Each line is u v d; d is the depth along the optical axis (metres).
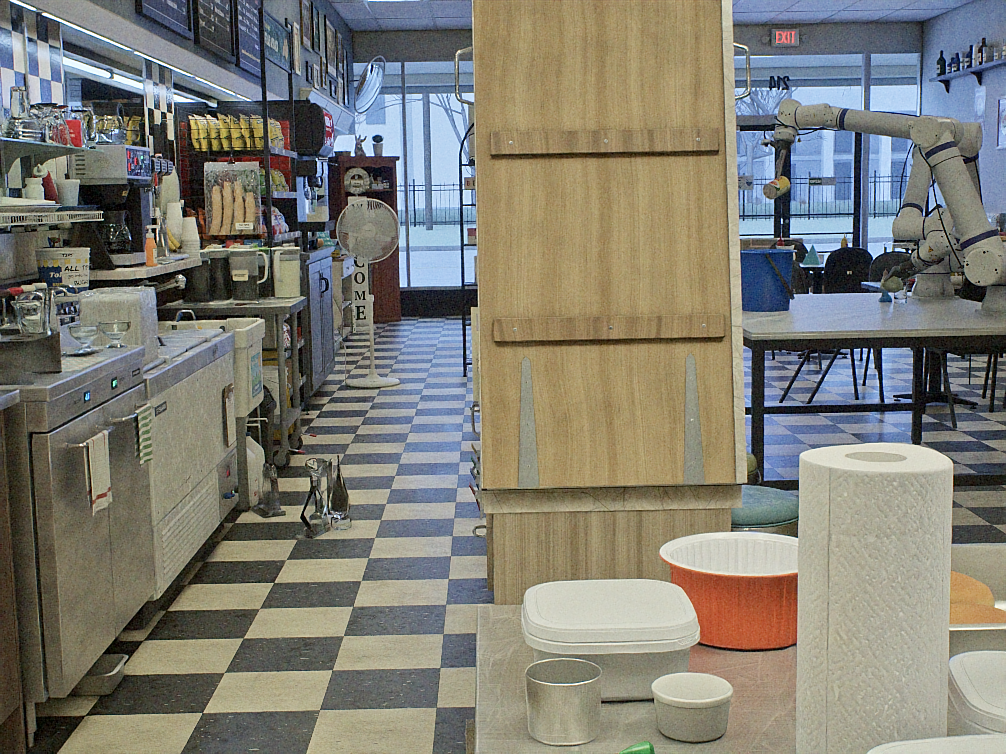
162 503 4.293
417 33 15.248
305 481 6.489
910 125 5.847
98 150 5.326
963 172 5.592
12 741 3.239
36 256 4.903
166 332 5.388
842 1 13.584
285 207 8.677
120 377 3.850
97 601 3.574
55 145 4.791
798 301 6.603
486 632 1.315
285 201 8.672
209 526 4.999
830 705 0.906
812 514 0.905
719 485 2.639
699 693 1.087
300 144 8.627
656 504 2.642
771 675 1.183
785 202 15.583
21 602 3.261
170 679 3.813
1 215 4.048
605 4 2.652
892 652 0.886
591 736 1.045
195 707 3.597
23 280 4.782
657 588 1.210
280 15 9.774
